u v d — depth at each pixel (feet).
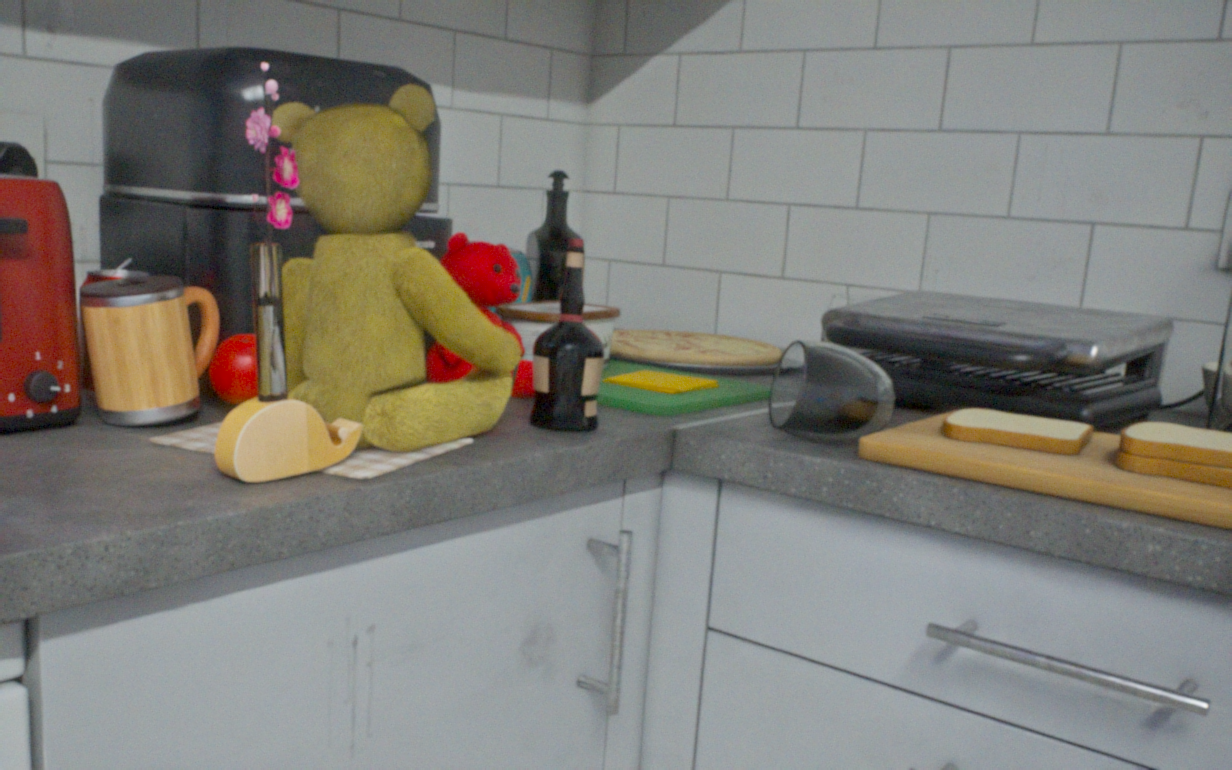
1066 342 3.827
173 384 3.245
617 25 6.032
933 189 5.128
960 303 4.497
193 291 3.387
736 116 5.676
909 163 5.179
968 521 3.137
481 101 5.641
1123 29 4.585
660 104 5.933
